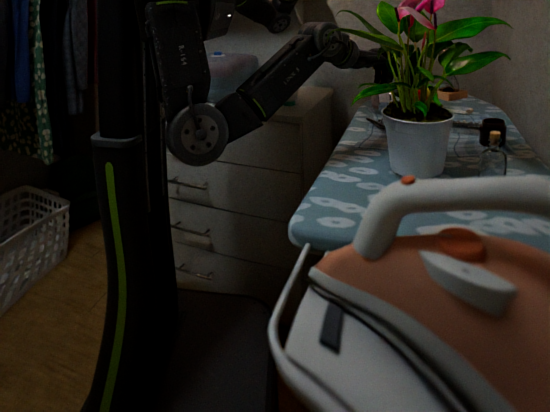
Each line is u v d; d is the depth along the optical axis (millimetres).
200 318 967
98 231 1787
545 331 257
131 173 784
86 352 1190
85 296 1353
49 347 1234
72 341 1226
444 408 275
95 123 2004
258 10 1203
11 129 1552
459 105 1004
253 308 1001
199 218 1302
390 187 327
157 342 830
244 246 1231
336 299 324
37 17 1468
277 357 281
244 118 602
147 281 784
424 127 554
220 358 873
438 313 276
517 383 258
